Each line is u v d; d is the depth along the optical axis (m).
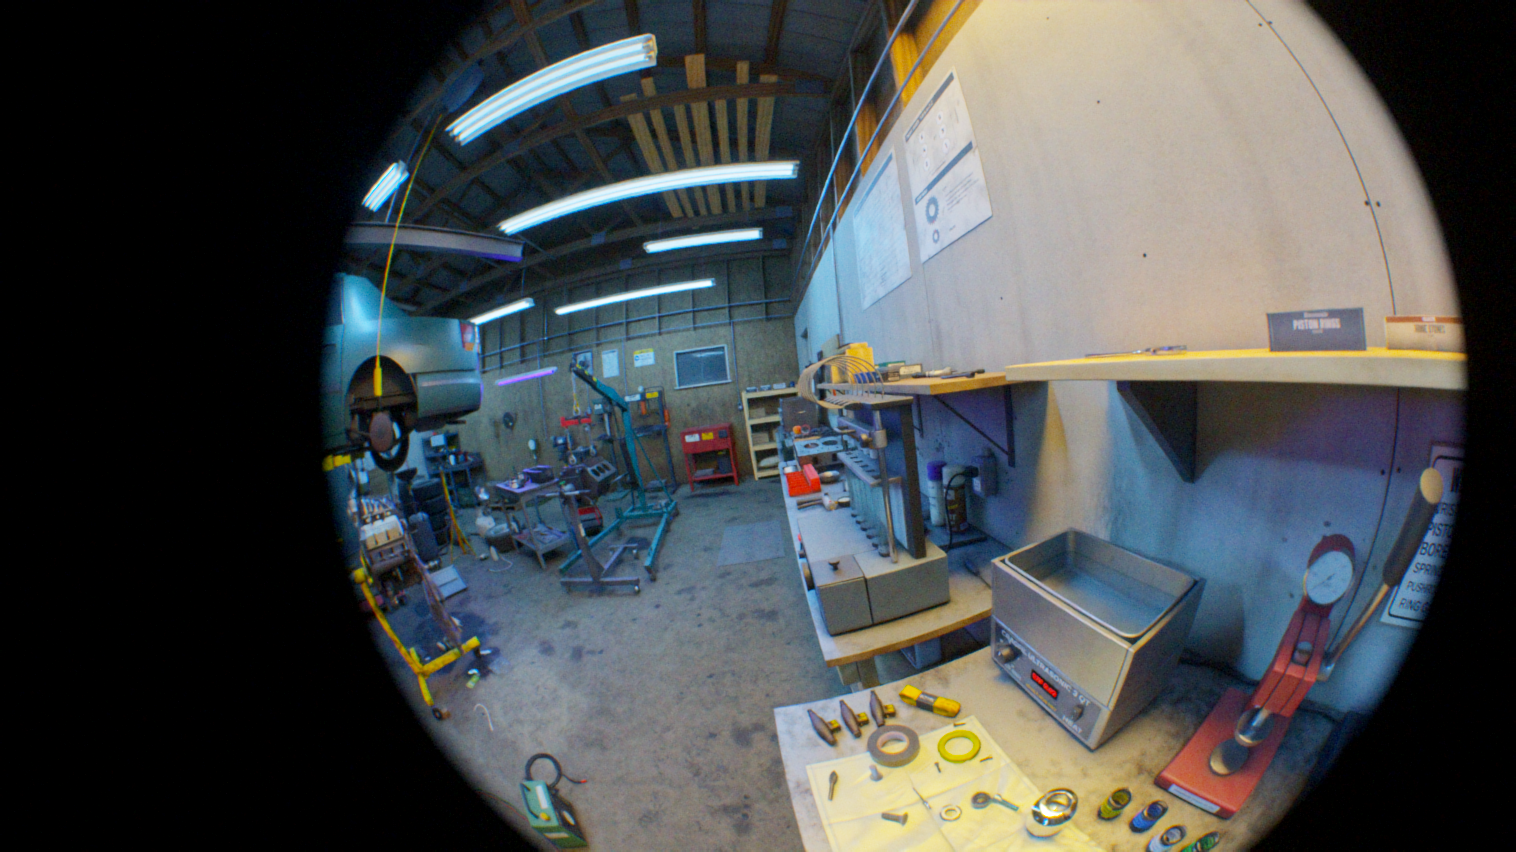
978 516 1.069
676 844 0.297
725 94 1.849
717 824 0.465
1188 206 0.351
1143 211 0.429
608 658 1.248
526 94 0.505
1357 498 0.143
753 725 1.035
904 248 1.315
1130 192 0.440
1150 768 0.187
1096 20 0.319
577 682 0.960
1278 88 0.116
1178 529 0.440
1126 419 0.544
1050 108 0.528
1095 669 0.284
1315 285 0.195
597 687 0.991
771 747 0.922
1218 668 0.290
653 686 1.146
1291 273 0.226
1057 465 0.726
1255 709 0.130
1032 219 0.678
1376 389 0.122
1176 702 0.276
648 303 4.982
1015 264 0.763
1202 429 0.401
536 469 2.450
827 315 2.934
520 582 1.689
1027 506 0.837
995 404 0.925
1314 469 0.218
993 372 0.887
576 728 0.654
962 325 1.025
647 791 0.503
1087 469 0.643
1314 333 0.144
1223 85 0.198
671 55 1.612
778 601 2.090
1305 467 0.233
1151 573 0.372
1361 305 0.130
